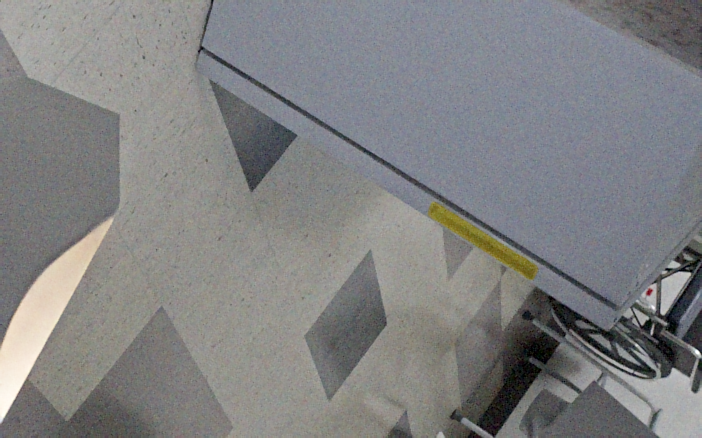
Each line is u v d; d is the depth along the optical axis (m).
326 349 4.149
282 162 3.206
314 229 3.579
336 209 3.635
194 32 2.588
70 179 0.143
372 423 5.007
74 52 2.303
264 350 3.725
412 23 2.317
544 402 6.098
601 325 2.257
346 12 2.388
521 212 2.290
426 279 4.640
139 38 2.444
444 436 6.117
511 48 2.220
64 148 0.149
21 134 0.147
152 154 2.689
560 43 2.167
